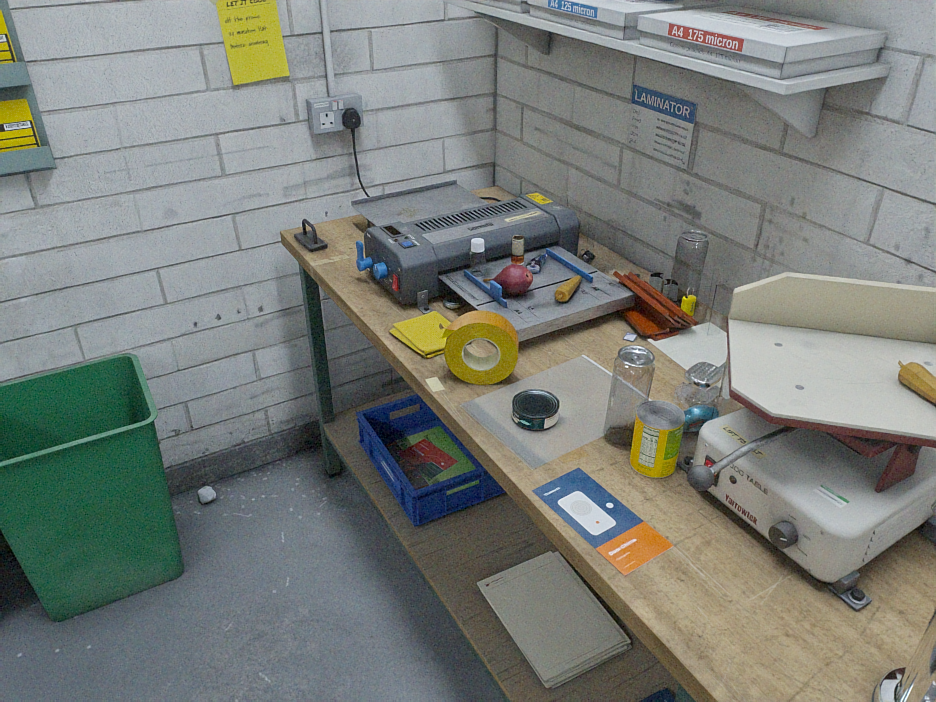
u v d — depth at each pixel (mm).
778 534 1055
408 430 2350
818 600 1042
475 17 2210
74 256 1955
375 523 2339
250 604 2083
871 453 1011
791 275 1158
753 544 1128
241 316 2270
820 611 1027
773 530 1061
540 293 1657
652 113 1794
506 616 1754
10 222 1845
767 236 1606
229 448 2469
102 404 2132
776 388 1056
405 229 1774
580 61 1972
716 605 1035
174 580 2153
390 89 2178
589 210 2108
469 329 1411
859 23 1314
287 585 2138
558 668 1640
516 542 1977
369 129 2202
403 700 1843
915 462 1069
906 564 1096
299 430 2574
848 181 1411
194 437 2380
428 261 1688
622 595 1050
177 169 1984
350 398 2620
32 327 1983
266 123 2045
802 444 1142
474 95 2325
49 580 1949
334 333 2464
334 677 1896
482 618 1778
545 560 1895
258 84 1990
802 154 1480
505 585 1829
